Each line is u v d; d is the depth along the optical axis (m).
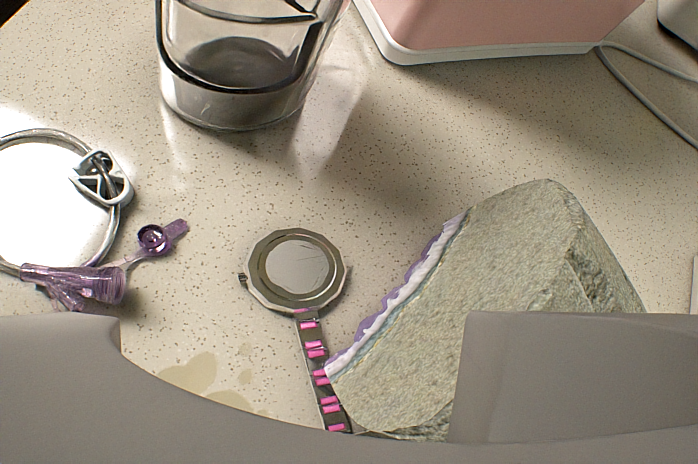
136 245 0.178
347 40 0.230
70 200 0.178
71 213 0.176
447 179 0.216
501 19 0.206
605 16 0.222
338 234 0.197
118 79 0.198
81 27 0.203
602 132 0.248
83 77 0.195
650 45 0.291
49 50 0.196
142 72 0.202
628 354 0.058
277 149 0.203
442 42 0.215
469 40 0.219
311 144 0.207
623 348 0.059
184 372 0.167
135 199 0.184
